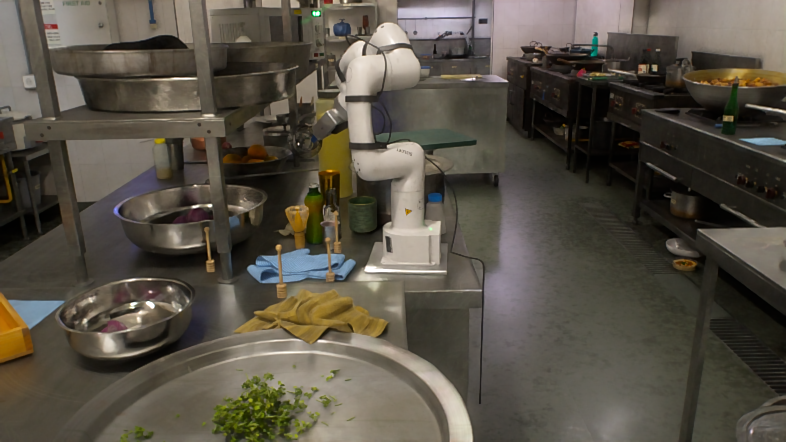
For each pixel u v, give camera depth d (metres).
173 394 0.924
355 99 1.342
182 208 1.825
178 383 0.952
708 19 4.938
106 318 1.131
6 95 4.646
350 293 1.255
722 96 3.550
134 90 1.339
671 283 3.439
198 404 0.898
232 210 1.833
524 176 5.792
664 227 4.335
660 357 2.702
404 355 0.972
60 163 1.331
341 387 0.932
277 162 2.331
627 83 5.123
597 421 2.286
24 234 4.333
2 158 4.113
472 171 5.381
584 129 6.268
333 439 0.817
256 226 1.639
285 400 0.903
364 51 1.471
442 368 1.429
